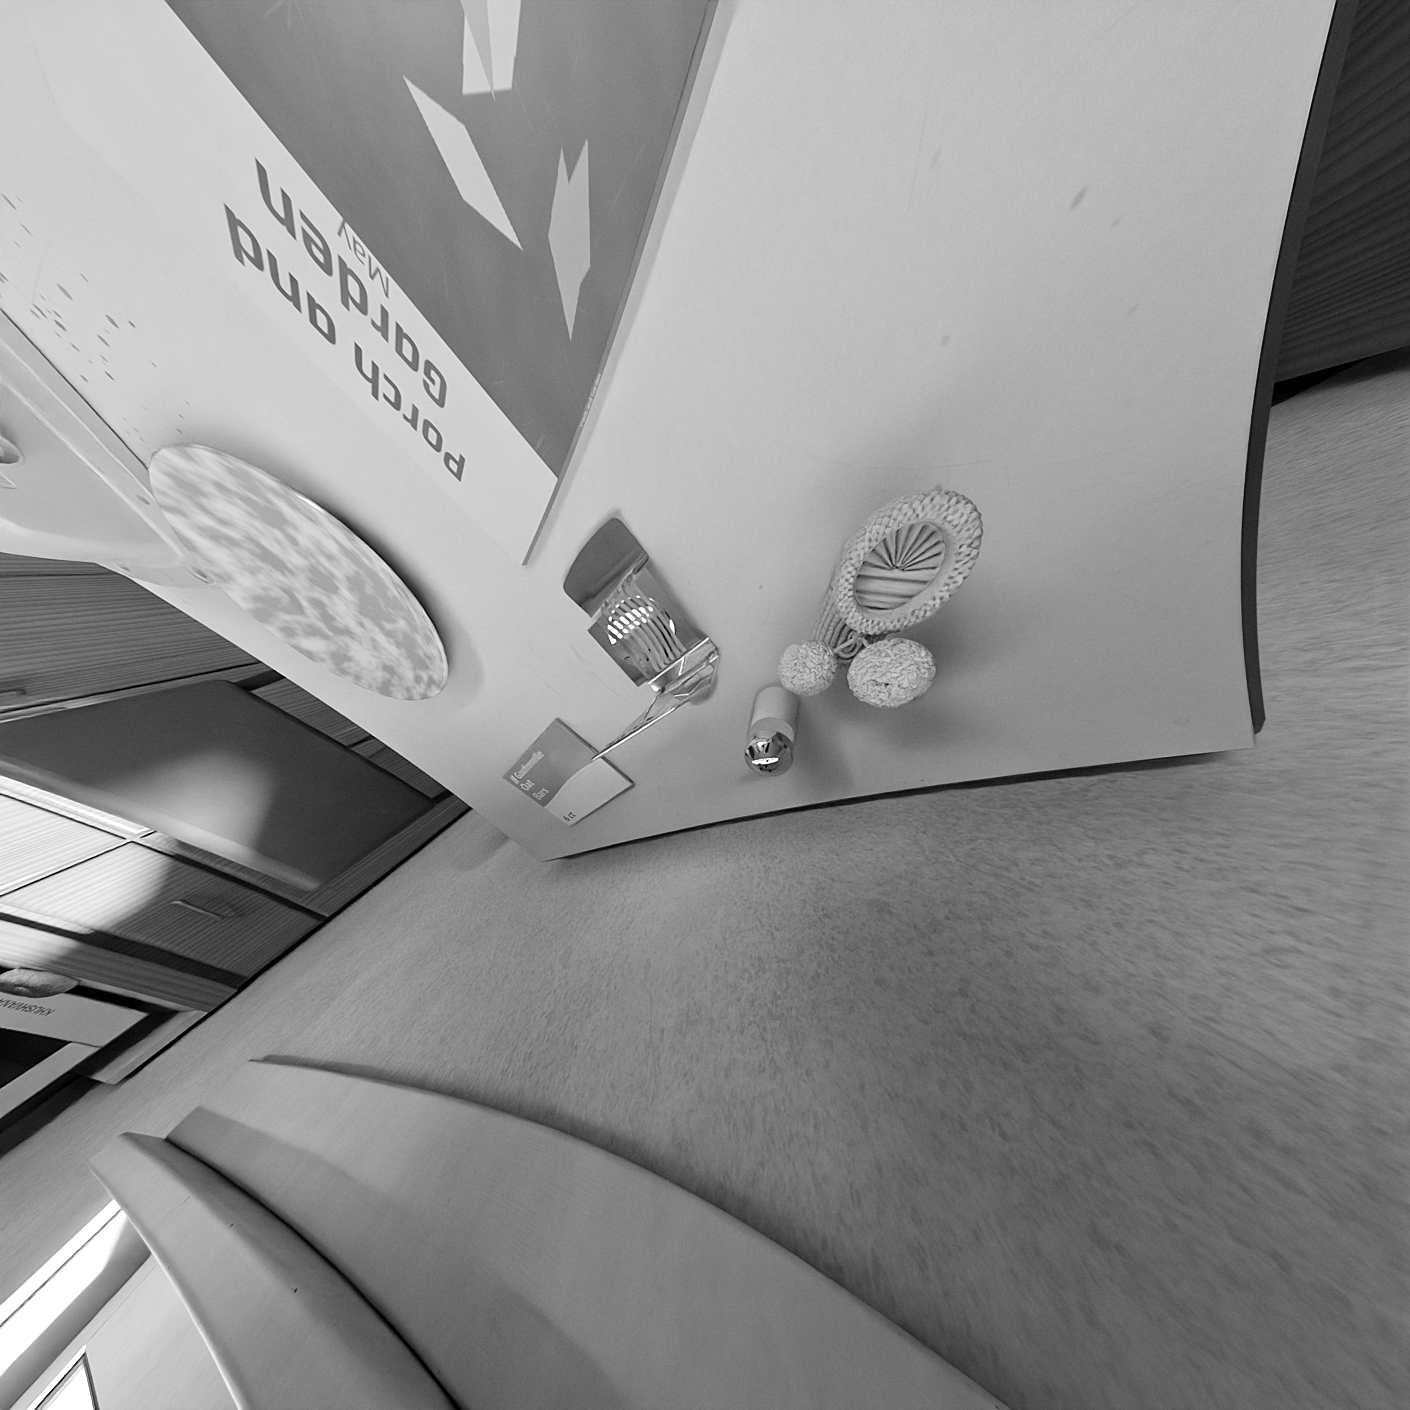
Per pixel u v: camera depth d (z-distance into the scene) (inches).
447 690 15.39
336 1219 13.03
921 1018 8.24
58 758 22.50
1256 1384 5.44
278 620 14.58
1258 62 5.26
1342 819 8.26
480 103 6.68
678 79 5.98
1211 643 7.65
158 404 11.57
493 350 8.06
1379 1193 5.84
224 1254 12.59
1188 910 7.92
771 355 6.90
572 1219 9.00
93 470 12.89
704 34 5.86
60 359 11.71
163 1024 45.54
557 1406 7.58
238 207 8.42
